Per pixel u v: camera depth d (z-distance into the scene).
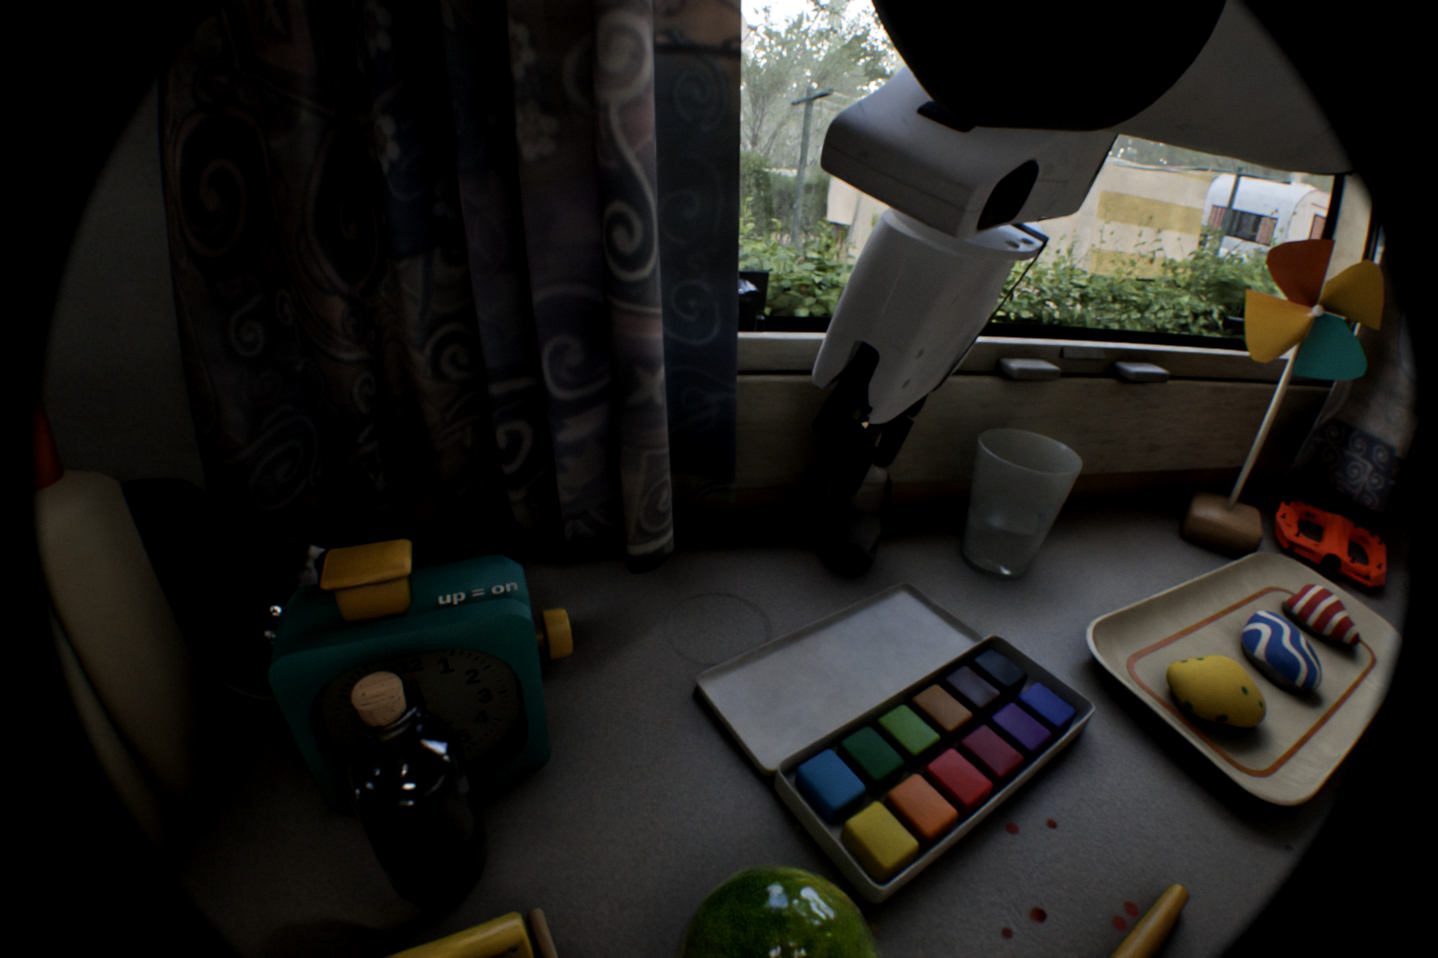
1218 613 0.386
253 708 0.272
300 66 0.216
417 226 0.272
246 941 0.178
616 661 0.326
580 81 0.248
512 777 0.250
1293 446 0.540
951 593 0.399
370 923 0.197
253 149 0.246
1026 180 0.201
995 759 0.269
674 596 0.377
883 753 0.270
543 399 0.335
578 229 0.274
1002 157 0.190
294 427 0.312
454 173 0.283
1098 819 0.255
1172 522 0.503
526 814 0.245
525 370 0.317
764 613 0.369
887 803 0.252
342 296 0.272
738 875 0.185
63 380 0.319
